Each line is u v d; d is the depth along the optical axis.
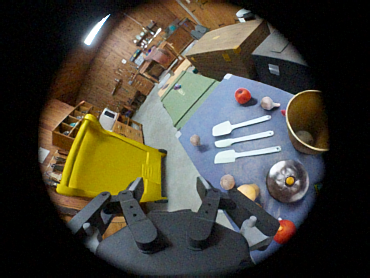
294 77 0.349
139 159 1.289
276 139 0.286
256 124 0.355
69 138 1.176
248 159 0.338
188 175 1.277
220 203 0.087
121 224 0.817
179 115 0.912
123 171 1.059
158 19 2.646
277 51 0.347
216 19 1.570
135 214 0.053
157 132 2.268
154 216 0.059
